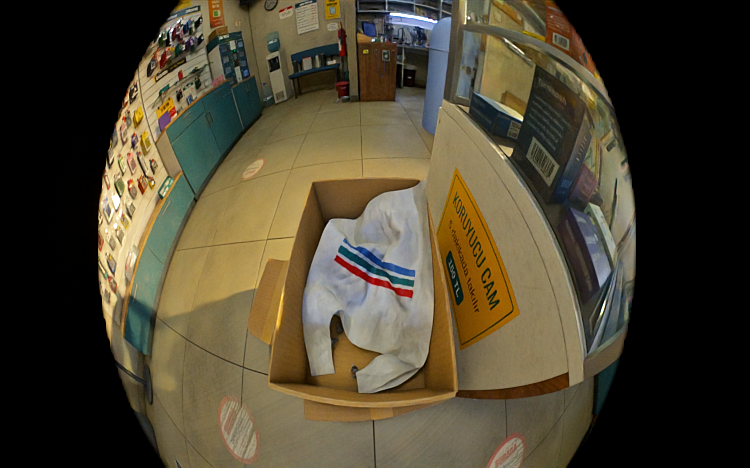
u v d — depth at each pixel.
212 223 1.000
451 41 0.229
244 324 0.633
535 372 0.112
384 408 0.271
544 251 0.127
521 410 0.350
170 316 0.569
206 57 0.840
